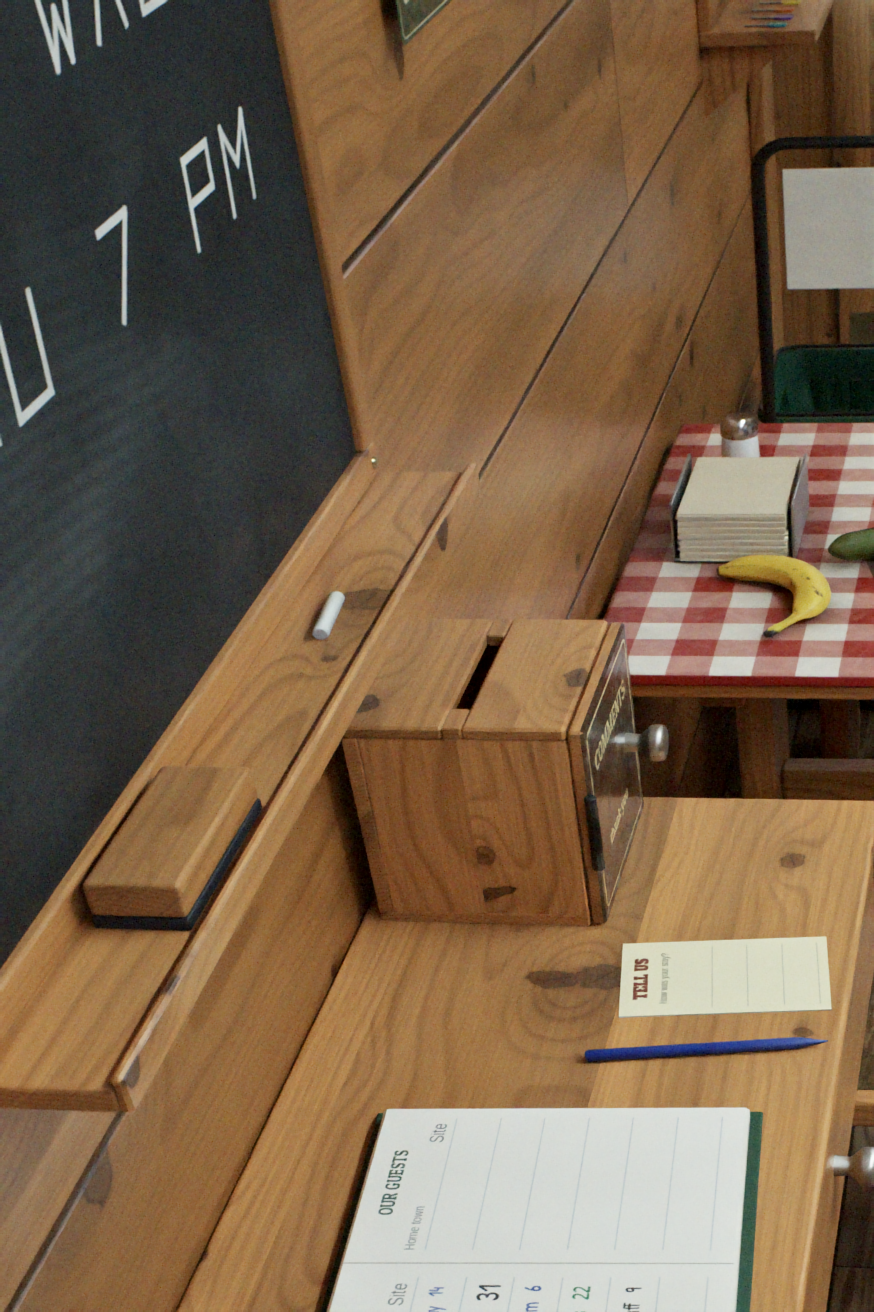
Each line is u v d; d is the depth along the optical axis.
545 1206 1.276
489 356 1.845
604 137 2.267
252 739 1.197
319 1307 1.239
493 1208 1.277
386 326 1.556
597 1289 1.218
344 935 1.527
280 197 1.295
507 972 1.496
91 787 1.074
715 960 1.493
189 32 1.150
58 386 1.017
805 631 2.256
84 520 1.052
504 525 1.924
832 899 1.549
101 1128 1.136
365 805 1.483
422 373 1.651
